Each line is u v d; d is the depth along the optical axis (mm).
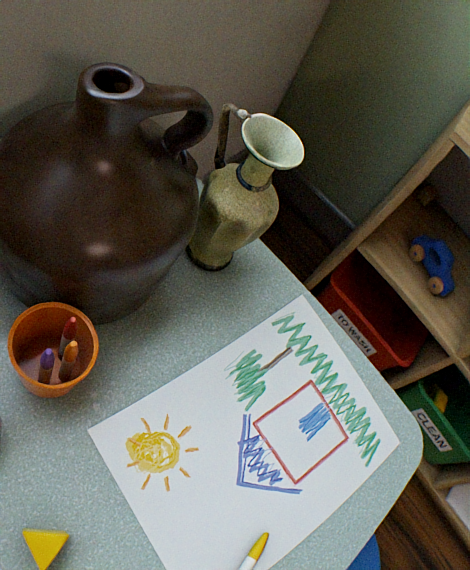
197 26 580
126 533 350
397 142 808
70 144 335
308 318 448
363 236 689
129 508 361
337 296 830
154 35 542
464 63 582
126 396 414
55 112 380
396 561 684
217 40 640
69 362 363
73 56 488
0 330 449
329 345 431
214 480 369
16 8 390
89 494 369
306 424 390
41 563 307
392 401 395
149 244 343
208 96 771
